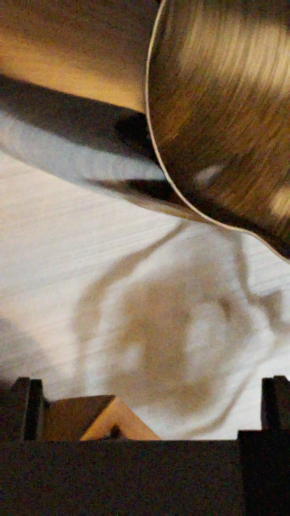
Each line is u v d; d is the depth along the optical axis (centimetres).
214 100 39.9
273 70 38.3
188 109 40.6
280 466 16.7
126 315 45.4
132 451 17.0
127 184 32.4
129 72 29.8
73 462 16.9
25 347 43.5
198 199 37.1
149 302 45.8
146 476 16.6
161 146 40.1
